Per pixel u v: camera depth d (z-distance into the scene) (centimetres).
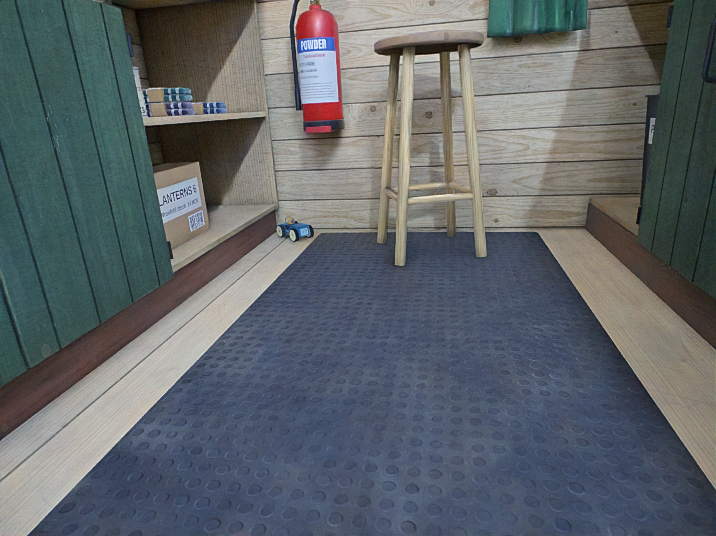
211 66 175.9
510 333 98.3
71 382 88.7
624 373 82.1
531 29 148.5
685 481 59.0
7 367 71.4
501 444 67.0
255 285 135.1
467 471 62.5
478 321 104.5
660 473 60.4
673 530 52.6
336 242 172.4
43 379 82.5
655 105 137.3
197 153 188.7
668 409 72.9
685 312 99.7
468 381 82.4
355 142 177.4
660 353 88.4
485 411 74.2
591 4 148.8
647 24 147.8
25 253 74.2
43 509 60.9
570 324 100.7
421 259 148.1
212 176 190.8
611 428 68.9
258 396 81.6
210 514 58.1
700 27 91.6
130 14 172.3
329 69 155.9
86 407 82.0
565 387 79.2
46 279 78.1
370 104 171.7
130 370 93.3
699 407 72.9
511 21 151.2
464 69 131.6
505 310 109.1
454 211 167.2
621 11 147.9
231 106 179.6
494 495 58.5
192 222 143.5
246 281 138.8
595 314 105.3
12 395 76.7
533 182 170.0
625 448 64.9
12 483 65.7
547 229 174.3
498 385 80.8
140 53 178.1
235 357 95.1
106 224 91.7
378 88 169.3
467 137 137.0
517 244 157.5
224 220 165.6
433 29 159.6
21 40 73.2
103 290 91.1
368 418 74.2
